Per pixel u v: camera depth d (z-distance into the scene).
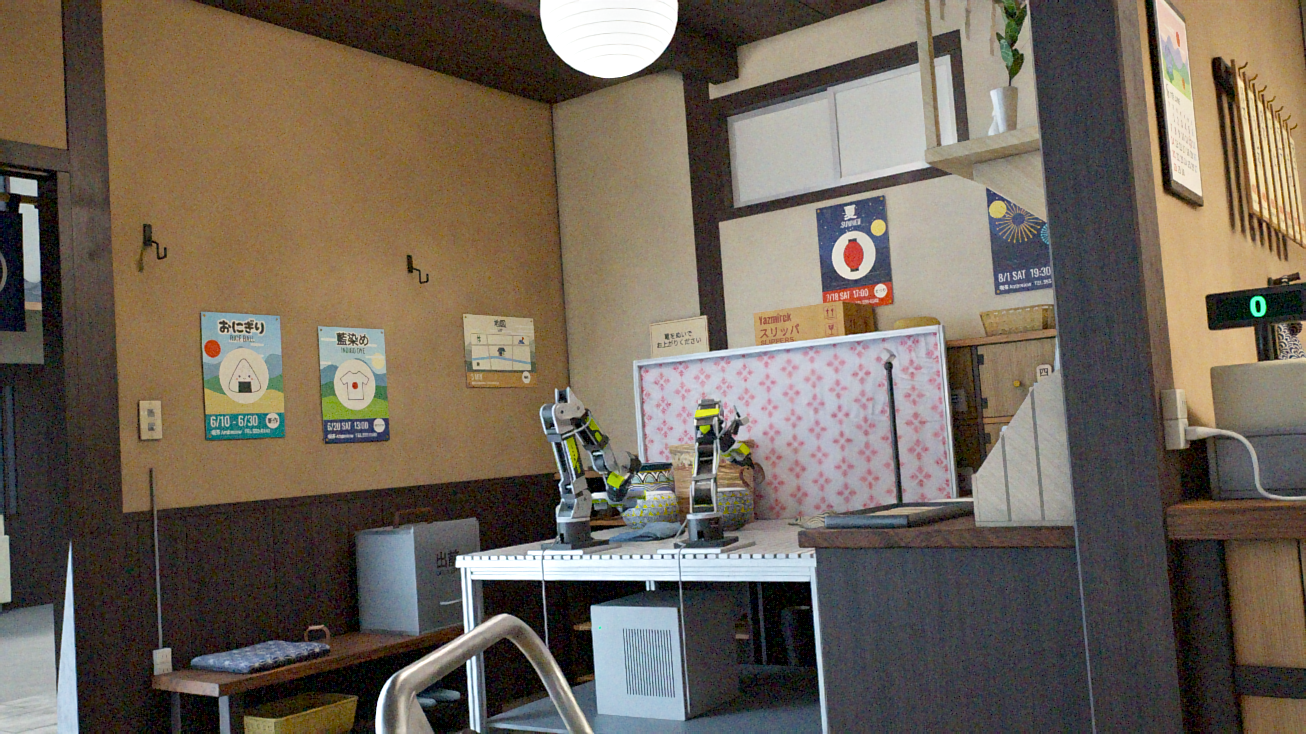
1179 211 1.851
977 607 1.797
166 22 3.752
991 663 1.783
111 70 3.585
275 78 4.074
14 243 3.490
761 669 3.878
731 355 4.091
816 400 3.910
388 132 4.473
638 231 4.969
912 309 4.210
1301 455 1.581
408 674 0.819
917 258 4.200
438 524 4.043
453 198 4.722
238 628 3.755
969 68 4.086
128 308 3.558
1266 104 2.478
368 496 4.227
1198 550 1.587
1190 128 1.922
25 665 6.657
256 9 3.945
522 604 4.823
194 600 3.641
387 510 4.293
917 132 4.245
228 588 3.740
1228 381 1.654
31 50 3.391
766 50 4.589
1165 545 1.579
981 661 1.793
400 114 4.532
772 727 3.099
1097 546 1.633
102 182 3.522
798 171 4.583
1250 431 1.619
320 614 4.015
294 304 4.050
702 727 3.152
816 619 2.782
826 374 3.891
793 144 4.597
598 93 5.108
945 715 1.827
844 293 4.369
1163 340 1.659
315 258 4.141
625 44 3.060
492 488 4.743
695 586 4.765
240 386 3.841
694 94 4.791
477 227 4.819
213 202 3.830
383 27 4.189
